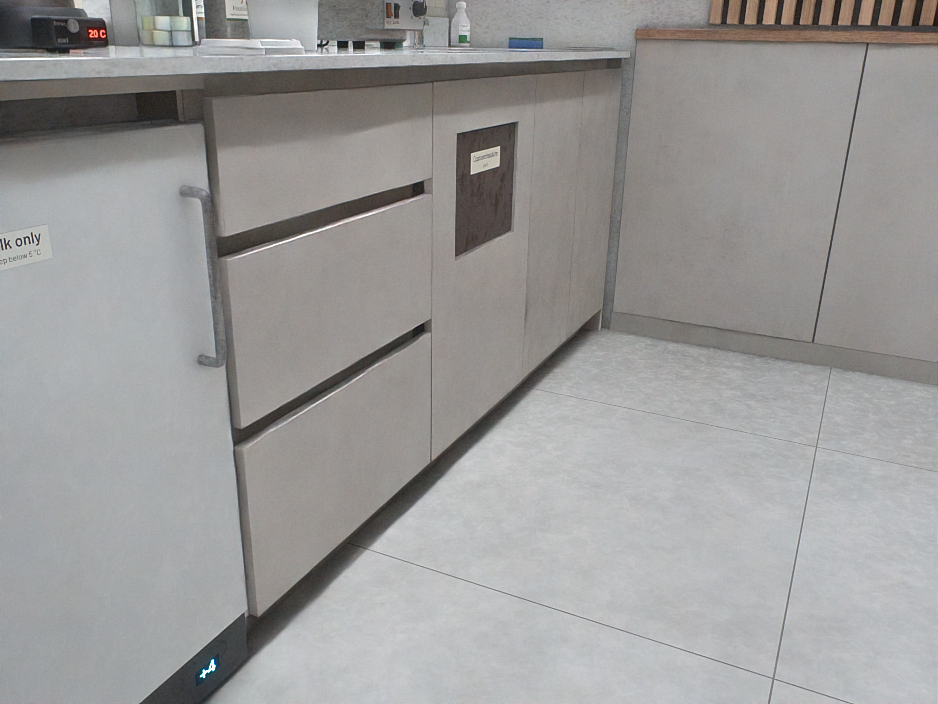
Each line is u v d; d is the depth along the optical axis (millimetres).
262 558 1275
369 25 1708
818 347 2573
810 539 1674
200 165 1011
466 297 1796
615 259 2785
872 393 2387
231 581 1214
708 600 1485
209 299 1067
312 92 1185
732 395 2354
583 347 2699
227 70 997
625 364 2564
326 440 1383
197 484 1109
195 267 1034
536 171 2044
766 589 1518
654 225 2675
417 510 1749
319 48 1722
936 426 2187
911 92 2246
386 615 1429
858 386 2434
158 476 1040
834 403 2315
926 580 1553
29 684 915
